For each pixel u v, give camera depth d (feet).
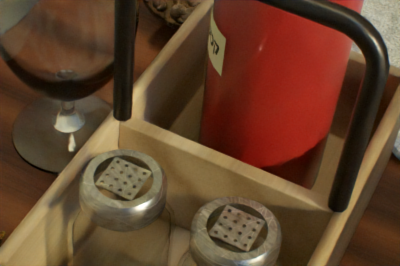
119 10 1.360
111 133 1.523
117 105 1.503
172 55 1.659
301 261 1.554
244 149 1.559
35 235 1.390
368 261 1.658
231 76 1.471
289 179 1.613
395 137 1.742
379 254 1.670
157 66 1.626
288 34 1.364
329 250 1.386
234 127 1.537
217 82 1.512
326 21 1.201
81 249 1.598
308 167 1.620
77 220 1.533
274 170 1.585
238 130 1.536
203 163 1.504
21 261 1.379
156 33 2.034
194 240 1.281
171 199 1.606
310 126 1.527
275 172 1.589
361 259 1.660
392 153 1.843
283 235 1.531
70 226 1.513
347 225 1.482
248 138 1.538
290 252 1.552
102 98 1.884
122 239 1.620
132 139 1.547
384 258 1.665
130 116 1.529
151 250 1.609
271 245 1.275
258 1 1.236
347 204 1.427
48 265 1.489
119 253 1.600
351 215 1.479
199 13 1.732
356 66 1.693
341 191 1.396
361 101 1.265
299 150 1.563
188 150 1.504
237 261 1.254
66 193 1.441
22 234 1.358
